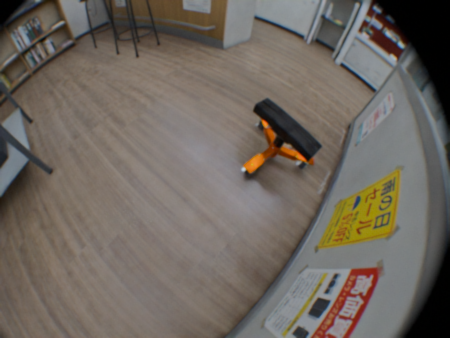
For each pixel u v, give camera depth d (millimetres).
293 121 587
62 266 587
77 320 499
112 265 609
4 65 845
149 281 593
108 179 750
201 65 1099
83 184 739
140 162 783
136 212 695
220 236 664
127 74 1069
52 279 558
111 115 904
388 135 373
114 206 702
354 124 819
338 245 370
